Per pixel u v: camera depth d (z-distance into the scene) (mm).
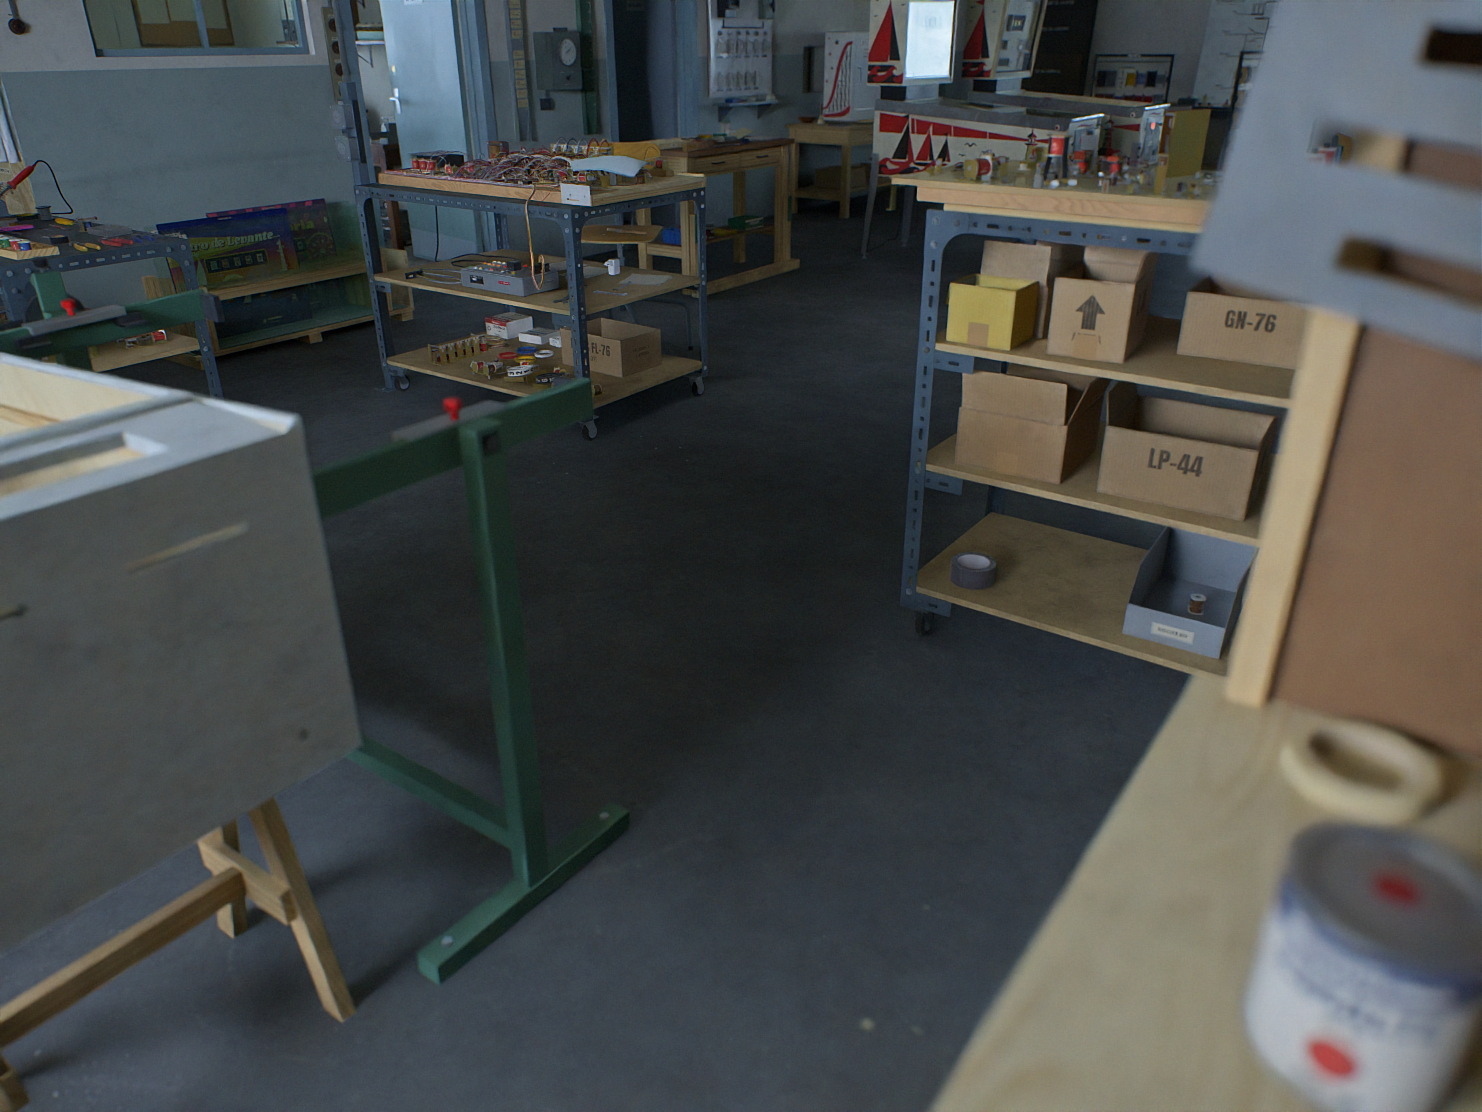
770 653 2628
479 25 6232
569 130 7023
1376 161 713
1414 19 616
